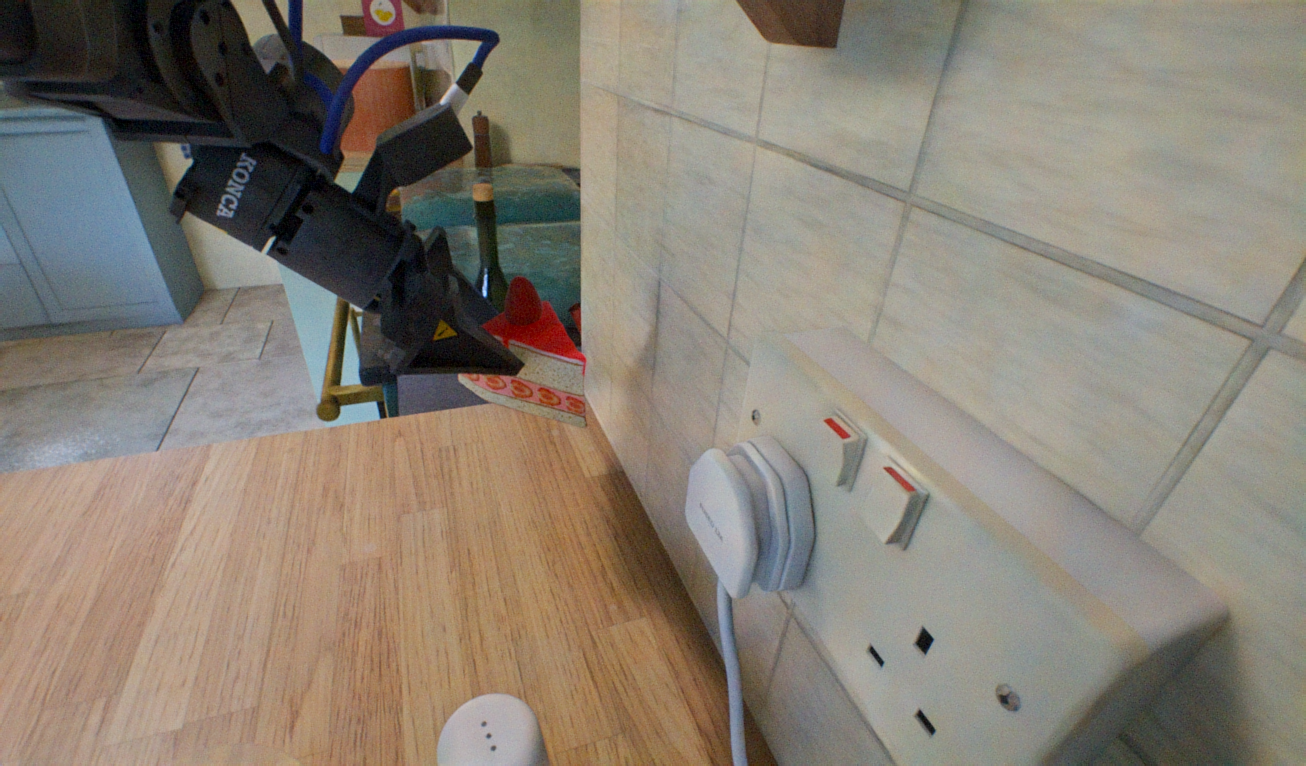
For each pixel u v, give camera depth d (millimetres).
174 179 2804
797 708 311
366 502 514
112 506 494
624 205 451
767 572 209
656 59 357
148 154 2635
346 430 600
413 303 315
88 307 2582
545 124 1807
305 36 2682
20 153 2226
